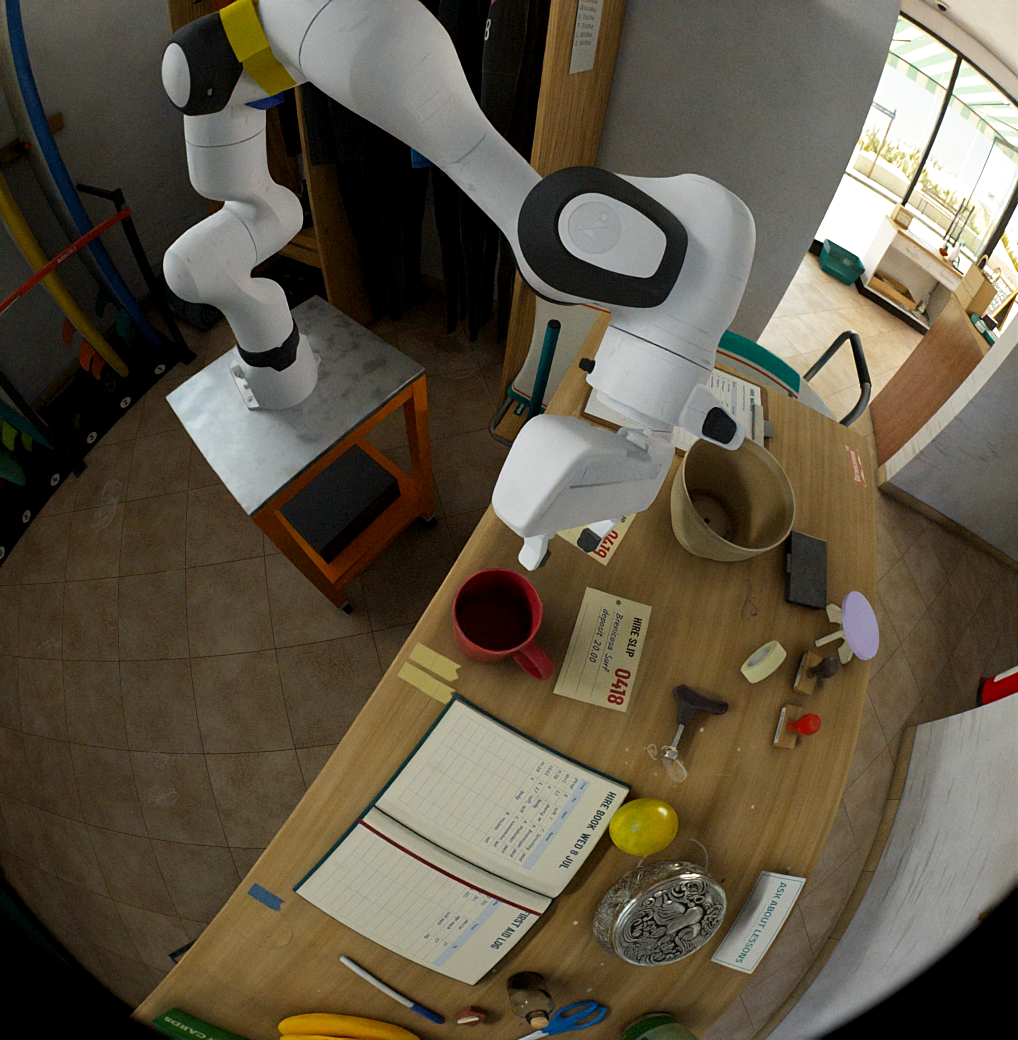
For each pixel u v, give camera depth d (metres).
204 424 0.746
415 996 0.128
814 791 0.284
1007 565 1.274
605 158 1.413
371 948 0.175
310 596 1.255
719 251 0.258
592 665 0.414
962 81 1.749
